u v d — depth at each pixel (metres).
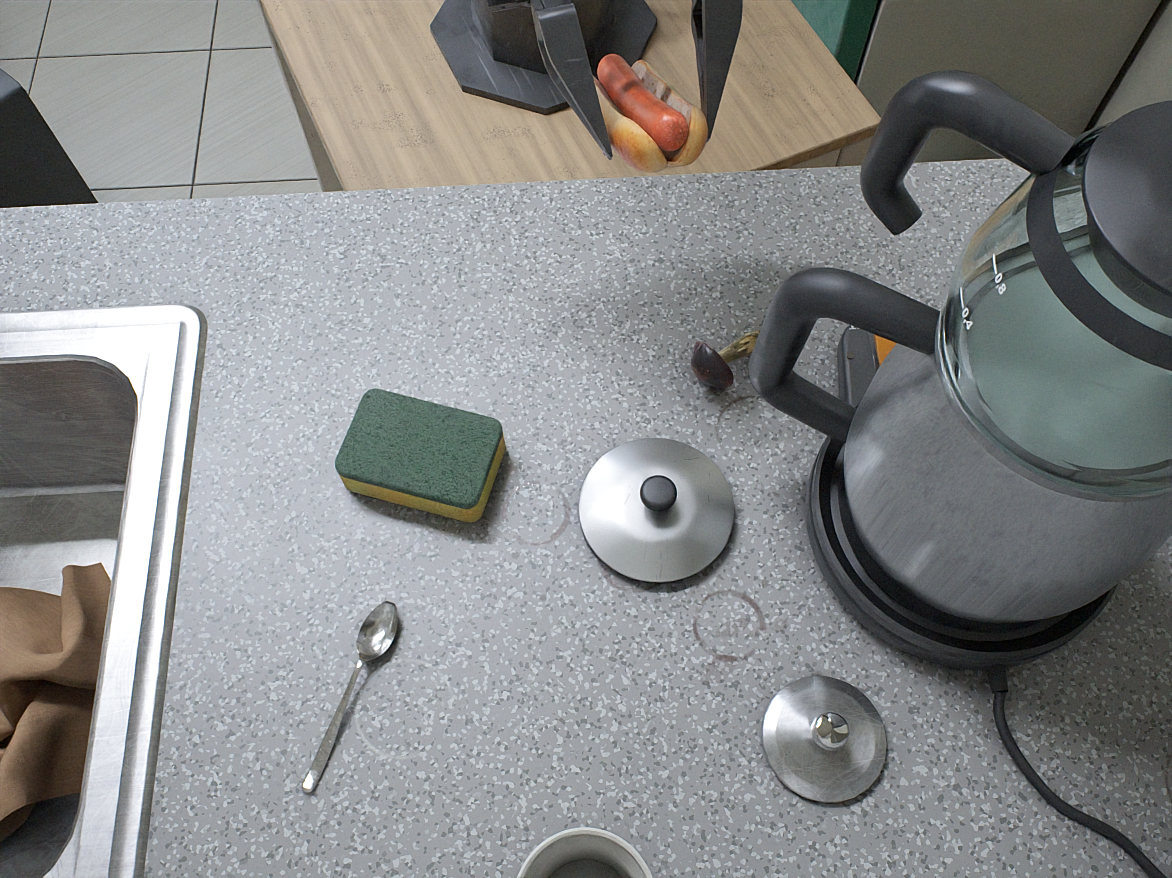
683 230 0.738
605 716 0.589
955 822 0.563
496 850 0.558
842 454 0.632
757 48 1.019
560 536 0.636
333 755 0.580
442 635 0.609
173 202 0.750
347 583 0.624
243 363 0.691
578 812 0.566
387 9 1.044
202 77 2.017
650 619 0.613
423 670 0.600
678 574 0.615
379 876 0.552
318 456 0.661
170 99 1.992
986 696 0.593
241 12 2.094
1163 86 1.466
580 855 0.535
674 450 0.649
